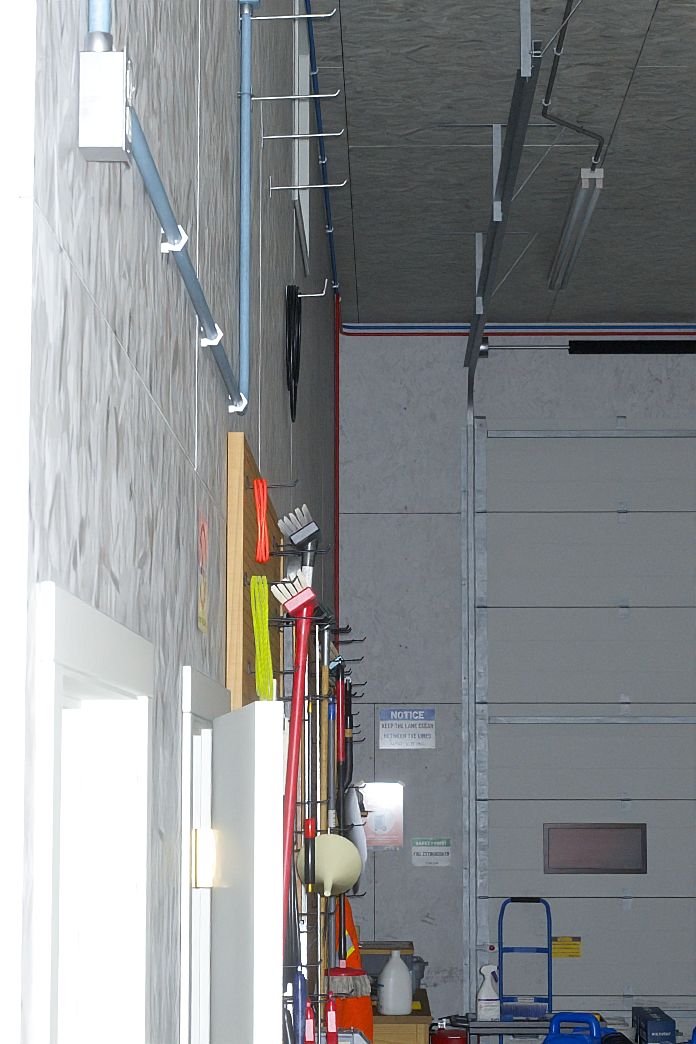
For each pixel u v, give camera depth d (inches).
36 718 83.87
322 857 235.88
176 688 140.39
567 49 377.44
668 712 586.64
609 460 593.82
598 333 596.83
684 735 585.84
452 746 588.81
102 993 116.14
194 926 175.90
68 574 92.37
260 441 234.73
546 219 490.67
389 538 594.86
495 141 419.51
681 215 487.27
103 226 104.74
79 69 96.54
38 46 85.13
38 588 84.39
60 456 90.14
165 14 134.27
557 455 594.18
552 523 592.41
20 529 81.70
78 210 96.22
